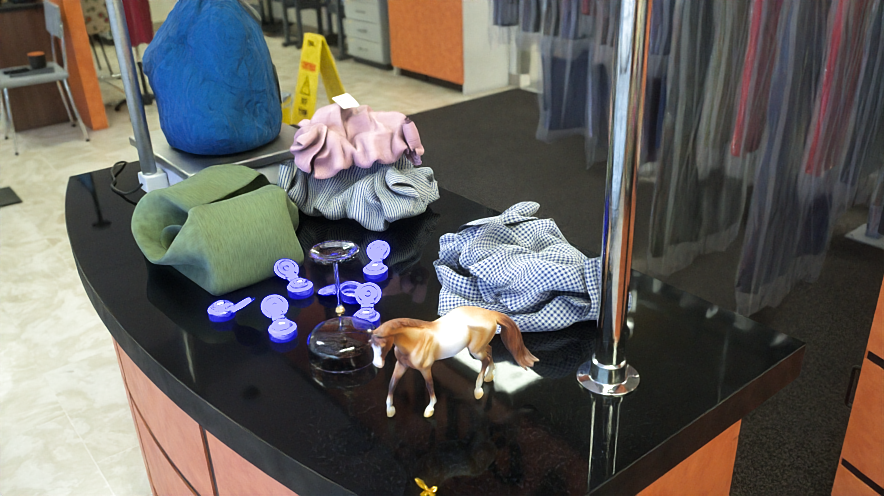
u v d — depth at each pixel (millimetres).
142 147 1657
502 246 1216
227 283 1281
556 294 1182
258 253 1306
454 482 879
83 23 5112
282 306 1198
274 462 955
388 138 1489
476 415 985
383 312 1224
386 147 1491
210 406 1024
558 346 1120
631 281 1287
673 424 956
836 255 3322
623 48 842
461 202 1618
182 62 1590
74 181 1812
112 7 1531
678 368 1062
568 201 3956
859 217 3662
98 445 2363
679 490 1152
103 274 1376
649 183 4141
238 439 999
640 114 875
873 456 1604
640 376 1048
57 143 5140
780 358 1075
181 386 1075
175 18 1631
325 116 1519
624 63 848
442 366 1085
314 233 1503
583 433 947
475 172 4381
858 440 1634
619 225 930
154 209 1382
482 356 989
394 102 5772
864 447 1622
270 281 1330
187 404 1082
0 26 5136
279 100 1755
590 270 1134
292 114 5245
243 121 1634
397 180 1462
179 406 1109
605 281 970
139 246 1341
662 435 939
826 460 2197
